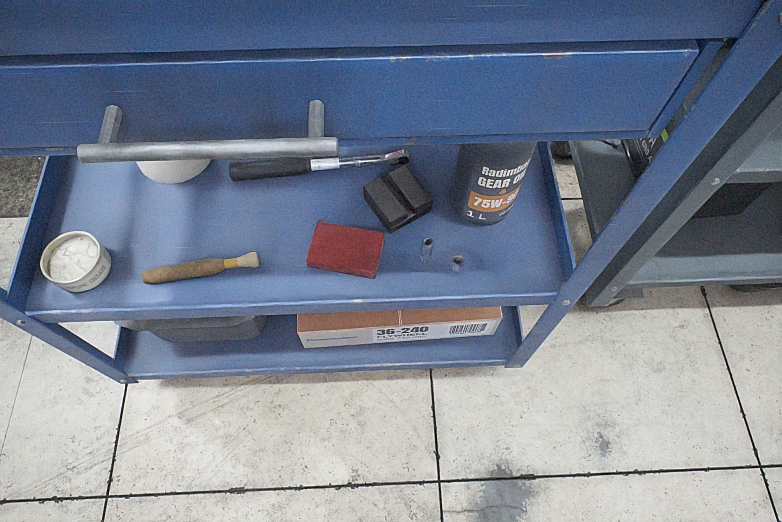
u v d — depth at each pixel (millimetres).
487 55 325
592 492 986
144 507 968
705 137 396
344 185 776
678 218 725
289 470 998
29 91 333
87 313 648
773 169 635
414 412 1047
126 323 833
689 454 1017
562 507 974
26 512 963
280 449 1014
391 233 741
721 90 353
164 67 321
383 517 964
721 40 325
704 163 638
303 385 1068
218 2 284
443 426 1035
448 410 1049
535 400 1059
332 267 702
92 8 284
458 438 1026
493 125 380
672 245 987
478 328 938
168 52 323
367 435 1027
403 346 965
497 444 1022
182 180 773
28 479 987
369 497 979
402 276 712
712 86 349
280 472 996
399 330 915
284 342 967
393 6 290
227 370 903
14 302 663
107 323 1122
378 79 337
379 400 1056
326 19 296
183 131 372
